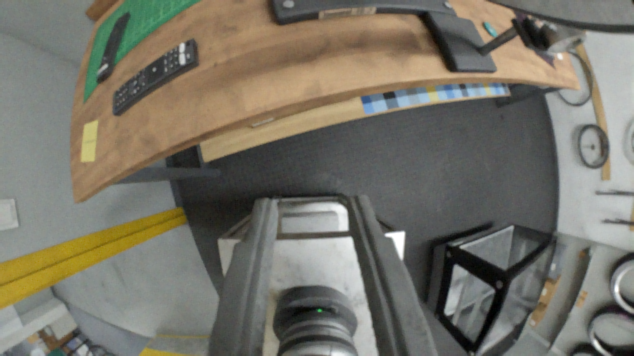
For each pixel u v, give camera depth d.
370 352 0.396
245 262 0.072
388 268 0.069
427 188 1.165
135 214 0.681
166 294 1.130
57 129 0.240
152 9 0.209
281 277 0.379
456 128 1.160
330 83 0.233
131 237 0.616
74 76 0.281
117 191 0.591
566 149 0.979
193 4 0.217
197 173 0.827
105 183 0.232
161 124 0.227
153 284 1.123
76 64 0.269
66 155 0.300
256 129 0.920
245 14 0.224
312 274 0.380
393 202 1.160
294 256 0.378
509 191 1.201
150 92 0.219
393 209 1.161
